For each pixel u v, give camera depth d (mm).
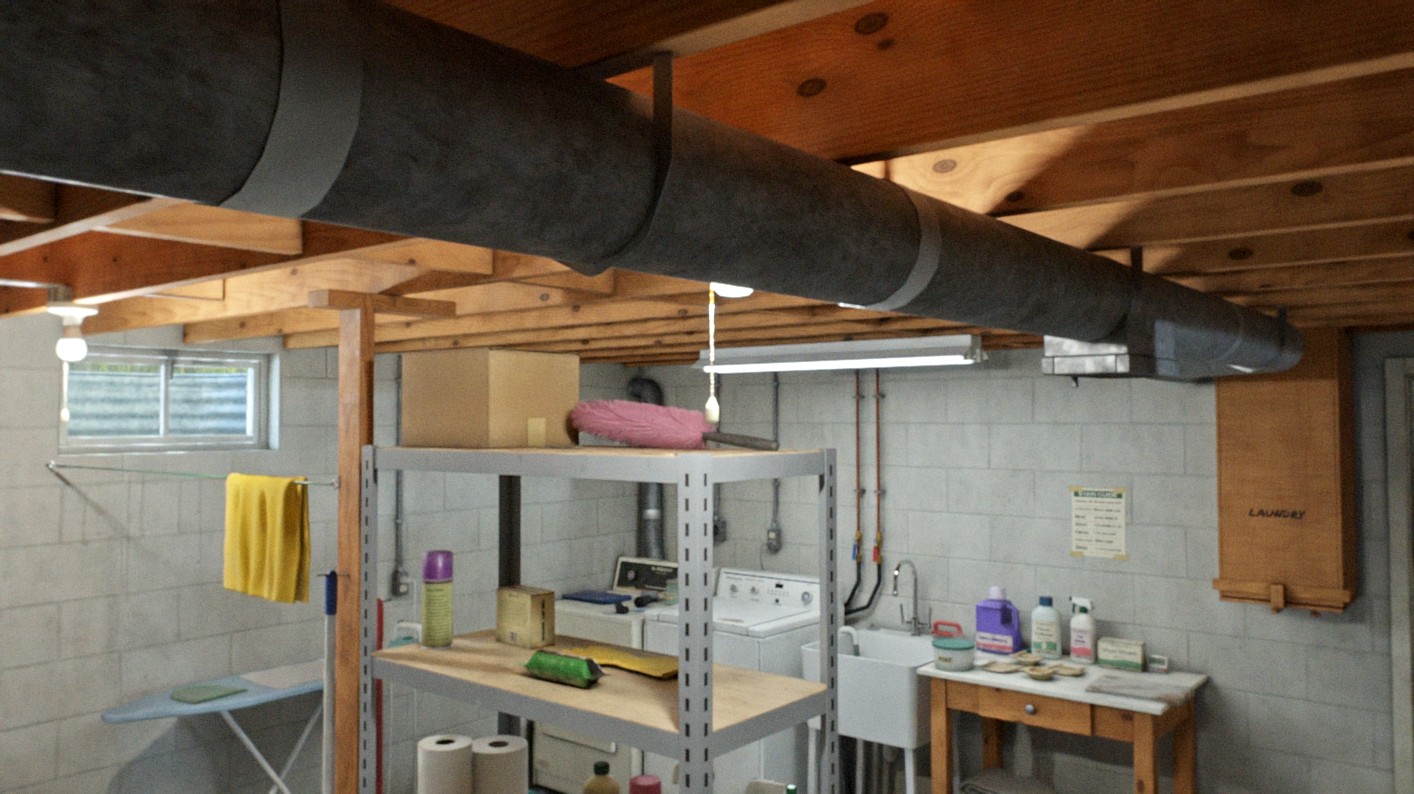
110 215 1484
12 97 499
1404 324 3538
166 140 559
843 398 5107
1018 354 4548
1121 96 980
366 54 629
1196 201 1694
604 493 5711
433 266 2071
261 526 2642
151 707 3536
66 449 3732
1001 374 4596
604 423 2044
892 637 4771
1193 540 4080
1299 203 1600
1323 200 1580
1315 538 3531
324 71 603
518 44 913
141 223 1681
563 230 795
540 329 3893
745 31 784
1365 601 3714
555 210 770
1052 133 1435
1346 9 866
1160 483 4163
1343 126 1215
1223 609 4006
